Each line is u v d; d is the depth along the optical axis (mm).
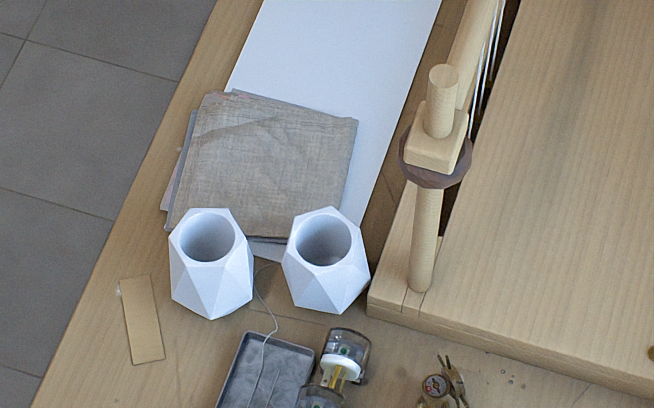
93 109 2577
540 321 1325
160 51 2639
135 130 2554
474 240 1367
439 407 1313
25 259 2427
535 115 1437
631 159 1411
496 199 1390
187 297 1337
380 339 1366
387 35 1538
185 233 1322
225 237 1345
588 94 1450
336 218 1307
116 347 1363
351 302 1355
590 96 1448
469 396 1337
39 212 2472
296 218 1305
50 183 2501
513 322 1325
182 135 1481
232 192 1428
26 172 2512
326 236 1353
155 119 2566
